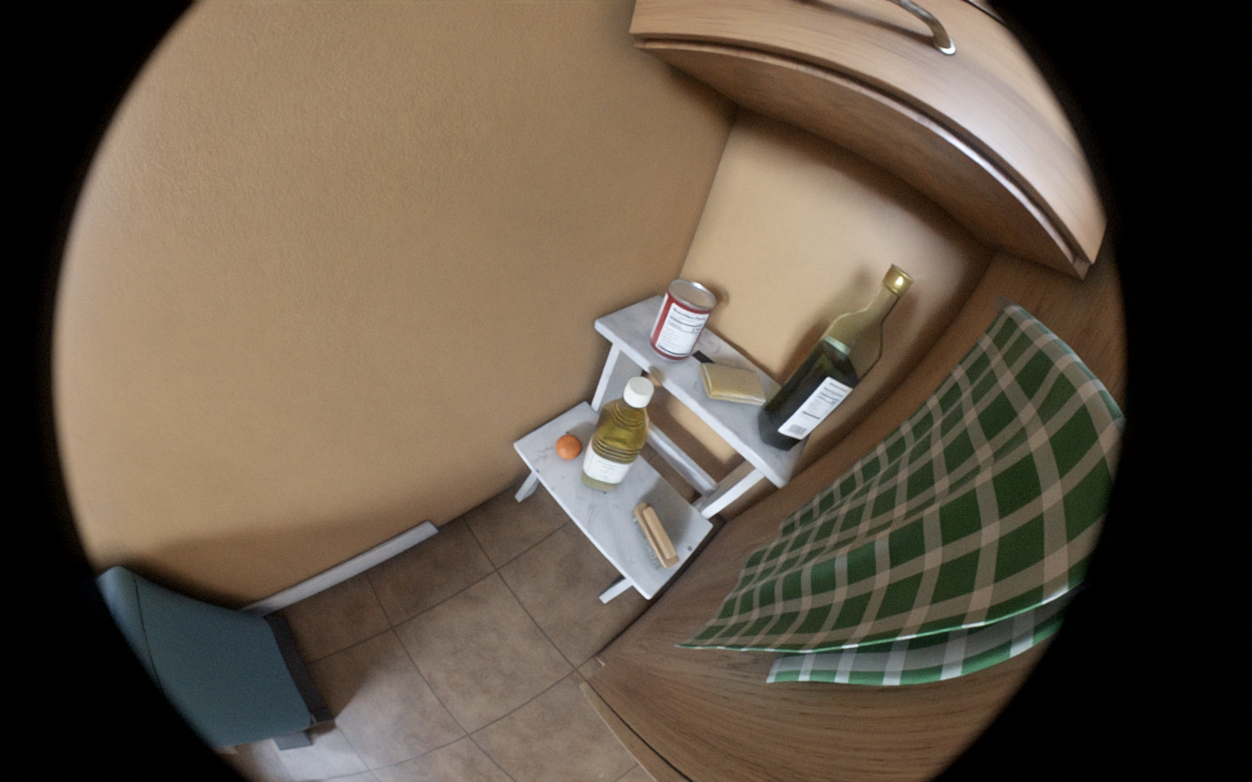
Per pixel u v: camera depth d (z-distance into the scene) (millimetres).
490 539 666
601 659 462
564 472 578
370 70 119
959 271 216
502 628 519
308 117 112
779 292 479
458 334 355
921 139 98
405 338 305
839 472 371
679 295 420
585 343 564
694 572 607
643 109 294
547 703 406
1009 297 114
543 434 631
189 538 144
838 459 411
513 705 389
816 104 177
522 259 348
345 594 463
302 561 364
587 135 281
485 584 585
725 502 500
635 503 555
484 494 704
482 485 664
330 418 285
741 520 671
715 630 207
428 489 522
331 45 84
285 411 233
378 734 237
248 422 199
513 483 777
